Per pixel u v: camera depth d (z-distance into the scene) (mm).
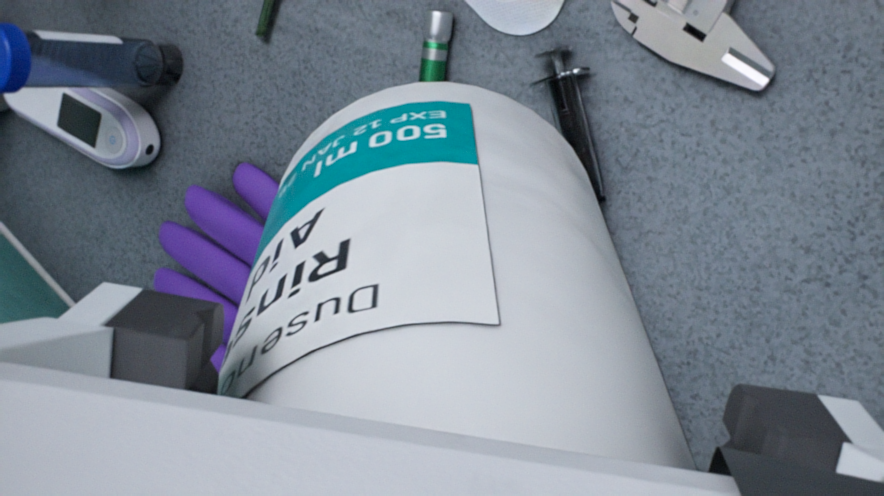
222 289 604
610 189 489
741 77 442
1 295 679
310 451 76
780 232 449
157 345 118
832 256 439
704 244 468
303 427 80
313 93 575
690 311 475
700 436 479
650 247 482
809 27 433
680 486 80
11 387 79
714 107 458
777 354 456
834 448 117
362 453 77
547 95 500
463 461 78
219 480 71
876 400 437
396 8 540
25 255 720
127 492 68
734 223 460
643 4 463
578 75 491
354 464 75
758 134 450
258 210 595
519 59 506
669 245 477
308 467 74
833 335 443
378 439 80
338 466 75
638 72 475
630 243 487
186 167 633
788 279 450
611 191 489
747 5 446
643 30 464
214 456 74
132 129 624
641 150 478
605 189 490
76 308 121
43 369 85
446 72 528
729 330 466
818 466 118
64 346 112
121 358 119
